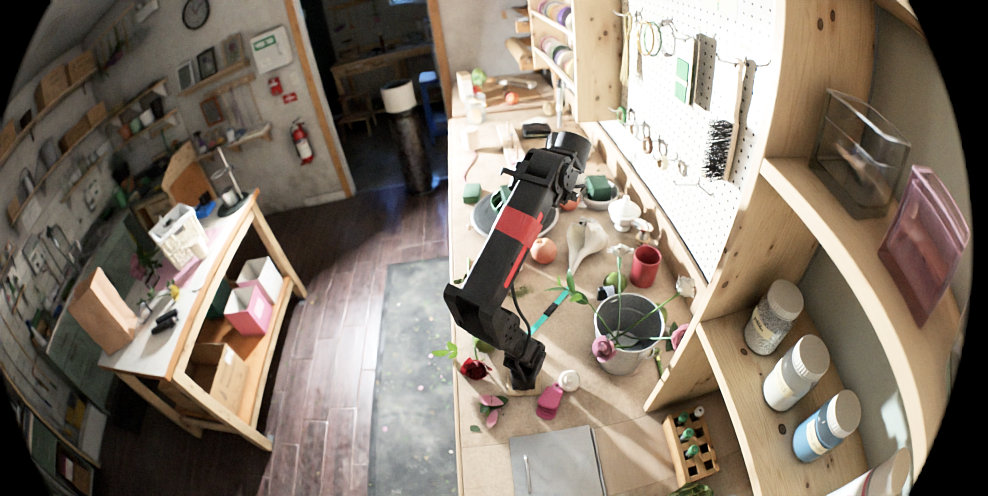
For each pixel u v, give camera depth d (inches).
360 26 162.23
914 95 5.10
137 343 42.41
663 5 28.05
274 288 81.44
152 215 94.44
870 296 6.33
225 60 85.71
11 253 29.91
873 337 10.80
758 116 20.02
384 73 182.27
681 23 26.26
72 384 50.92
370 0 152.43
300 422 67.55
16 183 33.10
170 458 56.96
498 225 21.20
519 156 60.66
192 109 95.47
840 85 9.02
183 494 50.20
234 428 53.10
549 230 47.17
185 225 54.87
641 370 32.76
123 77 76.89
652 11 30.62
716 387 28.47
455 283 43.14
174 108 92.85
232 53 85.27
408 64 180.29
